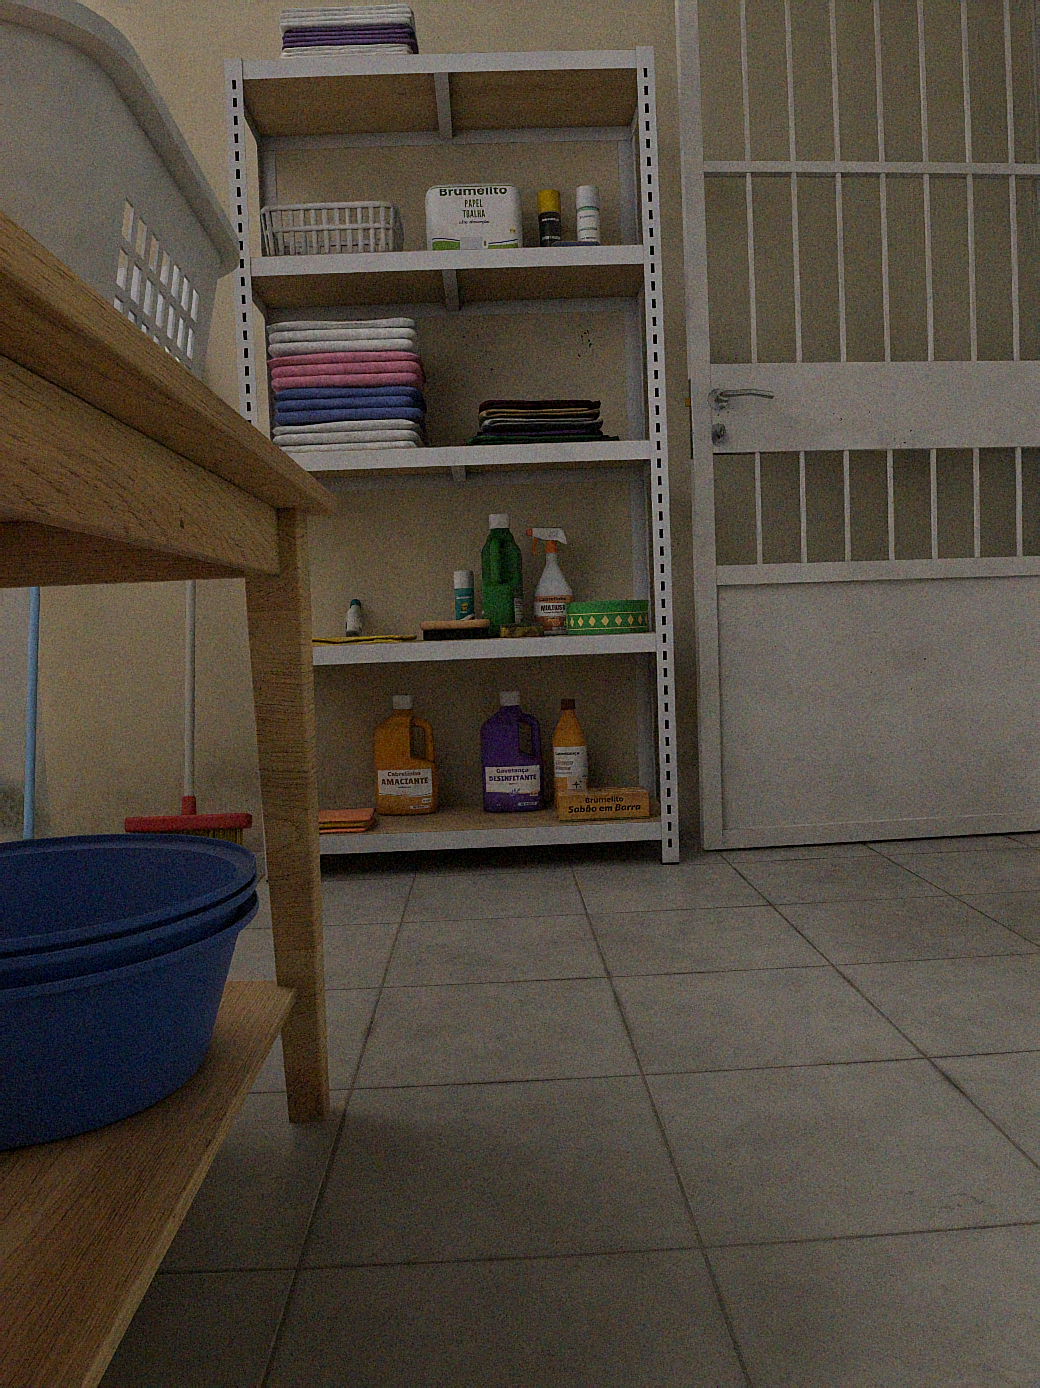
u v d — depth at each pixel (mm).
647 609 2345
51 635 2549
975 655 2412
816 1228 898
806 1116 1105
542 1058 1287
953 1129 1059
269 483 902
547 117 2432
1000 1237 868
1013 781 2440
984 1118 1079
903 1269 833
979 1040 1279
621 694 2600
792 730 2397
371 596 2564
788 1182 975
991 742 2430
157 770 2581
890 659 2399
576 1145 1065
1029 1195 929
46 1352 541
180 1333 788
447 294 2386
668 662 2254
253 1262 879
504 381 2535
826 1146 1039
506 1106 1160
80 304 427
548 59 2154
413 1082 1231
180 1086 864
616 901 2005
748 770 2397
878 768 2417
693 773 2620
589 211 2374
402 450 2207
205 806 2591
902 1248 861
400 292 2420
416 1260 876
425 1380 730
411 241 2503
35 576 1096
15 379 475
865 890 2006
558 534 2451
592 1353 752
